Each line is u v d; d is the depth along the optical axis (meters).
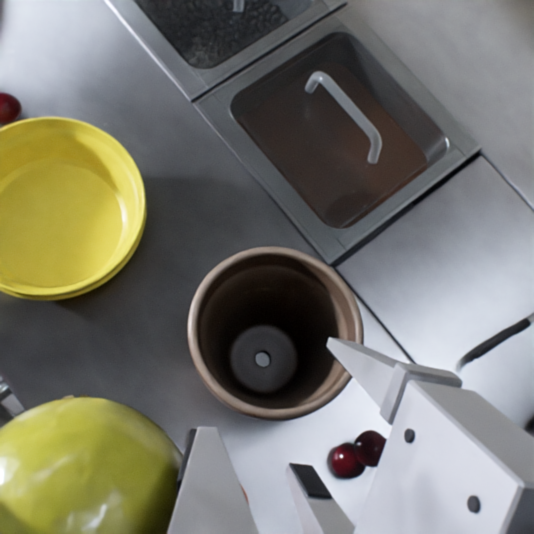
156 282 0.581
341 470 0.533
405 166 0.681
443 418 0.291
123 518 0.179
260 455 0.548
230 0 0.731
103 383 0.551
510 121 0.667
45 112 0.617
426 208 0.629
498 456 0.263
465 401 0.312
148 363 0.560
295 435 0.555
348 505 0.543
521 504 0.249
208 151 0.623
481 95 0.672
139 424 0.200
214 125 0.627
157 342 0.566
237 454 0.546
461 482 0.274
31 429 0.191
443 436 0.289
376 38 0.675
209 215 0.604
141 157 0.614
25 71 0.627
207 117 0.629
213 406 0.555
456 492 0.275
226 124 0.629
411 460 0.305
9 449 0.188
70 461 0.182
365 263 0.606
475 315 0.603
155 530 0.184
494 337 0.572
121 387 0.552
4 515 0.177
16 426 0.195
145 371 0.558
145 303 0.575
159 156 0.616
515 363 0.594
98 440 0.188
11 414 0.831
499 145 0.657
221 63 0.713
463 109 0.665
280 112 0.684
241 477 0.541
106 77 0.634
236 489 0.161
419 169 0.682
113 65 0.639
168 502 0.190
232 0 0.733
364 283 0.601
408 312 0.597
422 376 0.328
